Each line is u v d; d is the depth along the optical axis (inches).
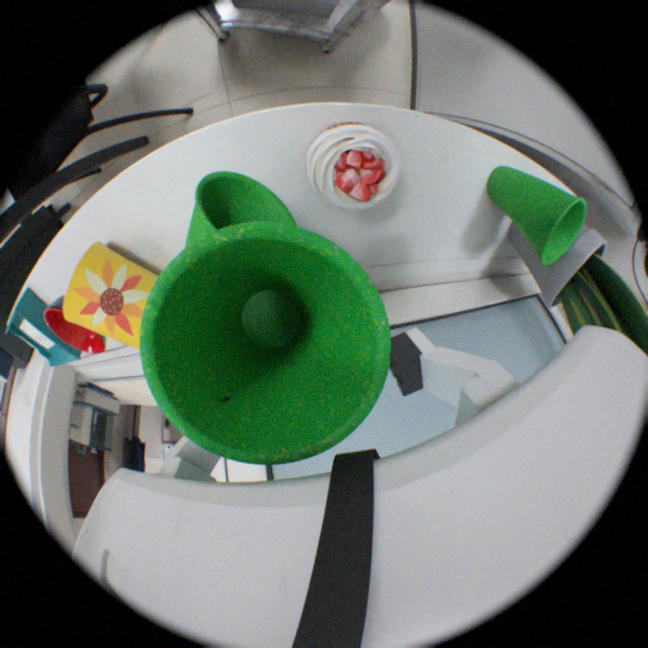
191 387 2.63
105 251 4.15
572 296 4.50
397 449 6.64
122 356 11.65
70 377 10.77
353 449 6.85
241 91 12.45
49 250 3.01
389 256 8.77
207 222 3.28
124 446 56.70
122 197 3.73
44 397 6.36
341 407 2.95
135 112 8.40
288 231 2.00
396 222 7.20
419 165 5.06
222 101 12.96
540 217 3.23
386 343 2.51
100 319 4.14
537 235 3.68
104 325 4.34
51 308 3.49
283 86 13.06
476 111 7.63
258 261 2.84
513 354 8.04
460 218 7.05
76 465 28.06
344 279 2.44
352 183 4.10
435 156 4.69
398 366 2.31
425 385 2.44
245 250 2.28
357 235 7.58
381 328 2.48
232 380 3.79
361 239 7.78
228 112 14.66
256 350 5.61
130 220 4.55
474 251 8.92
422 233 7.76
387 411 7.57
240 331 5.51
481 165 4.65
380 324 2.46
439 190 5.90
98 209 3.50
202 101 11.94
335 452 6.85
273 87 12.95
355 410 2.70
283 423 3.17
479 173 4.98
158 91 7.59
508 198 4.42
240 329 5.55
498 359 8.06
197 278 2.28
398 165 3.84
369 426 7.31
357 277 2.29
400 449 6.62
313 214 6.53
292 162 4.79
